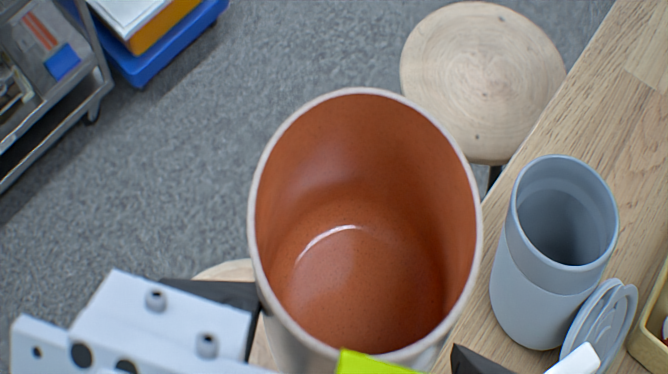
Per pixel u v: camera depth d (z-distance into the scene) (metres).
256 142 2.019
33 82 1.863
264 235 0.235
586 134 0.612
